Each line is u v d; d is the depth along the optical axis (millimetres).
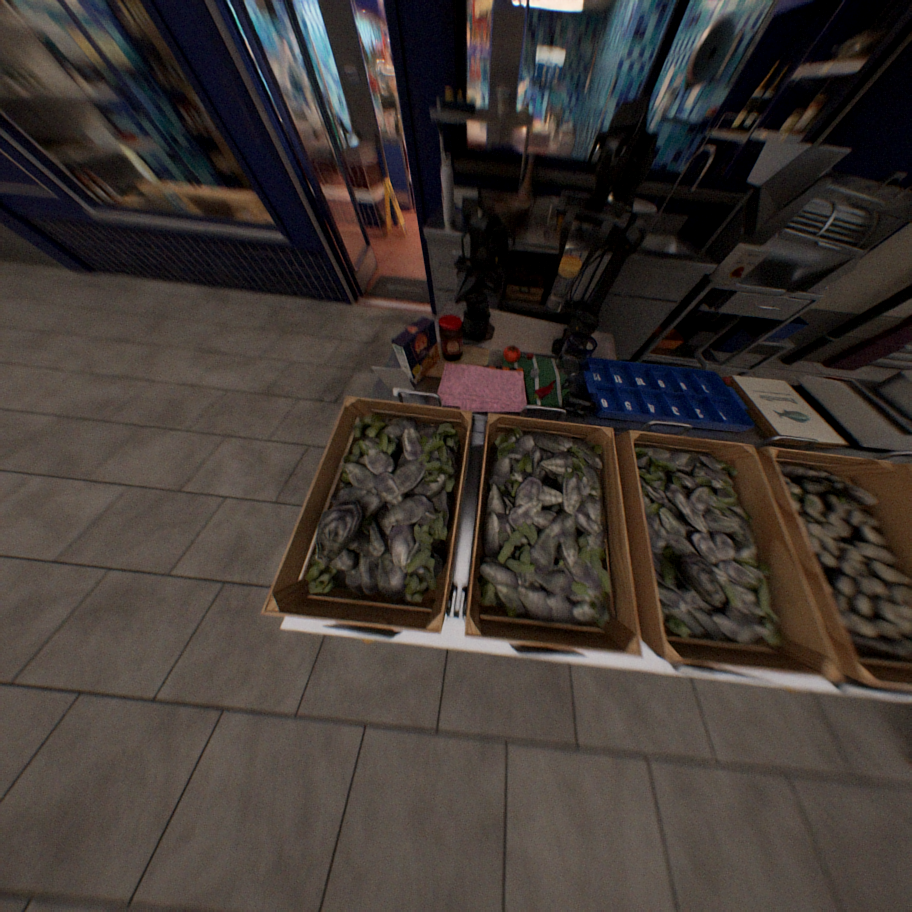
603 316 1543
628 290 1394
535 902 639
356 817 693
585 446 423
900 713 906
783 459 468
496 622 325
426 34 1014
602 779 765
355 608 318
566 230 417
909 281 1632
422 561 334
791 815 752
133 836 651
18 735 732
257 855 649
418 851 669
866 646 341
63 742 730
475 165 1343
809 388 649
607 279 704
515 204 1250
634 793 754
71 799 676
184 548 1043
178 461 1265
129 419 1388
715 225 1475
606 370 645
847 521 400
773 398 614
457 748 780
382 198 3212
